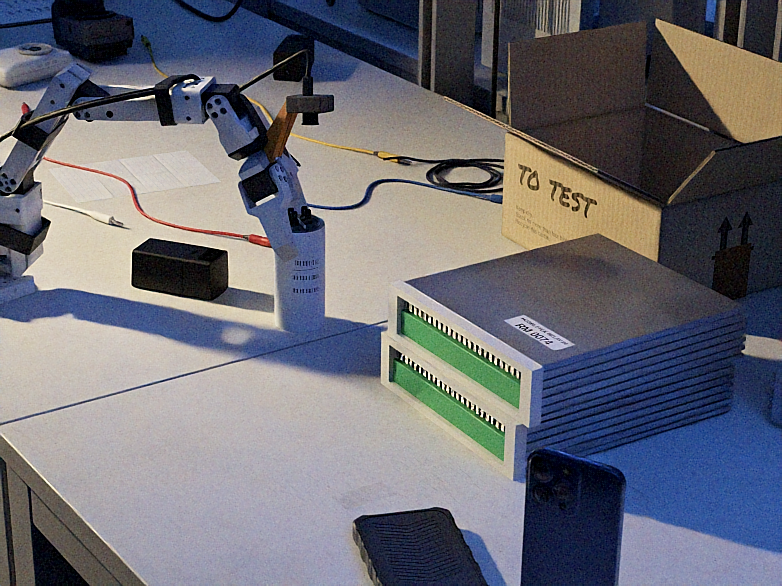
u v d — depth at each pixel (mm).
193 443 1508
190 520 1392
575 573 1221
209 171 2137
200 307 1768
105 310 1758
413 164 2171
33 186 1764
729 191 1747
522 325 1491
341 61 2581
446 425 1532
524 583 1248
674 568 1338
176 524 1386
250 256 1893
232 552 1350
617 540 1194
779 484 1458
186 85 1668
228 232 1939
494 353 1452
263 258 1888
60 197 2048
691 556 1354
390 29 2748
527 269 1604
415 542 1341
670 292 1560
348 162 2175
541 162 1862
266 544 1361
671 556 1354
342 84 2476
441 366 1526
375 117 2341
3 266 1781
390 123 2318
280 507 1412
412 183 2107
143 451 1494
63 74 1674
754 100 1851
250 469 1468
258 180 1667
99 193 2062
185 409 1565
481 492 1439
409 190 2087
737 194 1755
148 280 1800
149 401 1579
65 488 1435
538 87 1914
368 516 1374
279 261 1694
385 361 1603
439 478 1459
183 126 2294
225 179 2112
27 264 1765
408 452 1499
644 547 1365
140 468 1467
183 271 1779
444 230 1970
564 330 1484
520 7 2446
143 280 1802
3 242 1753
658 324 1498
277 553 1349
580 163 1665
